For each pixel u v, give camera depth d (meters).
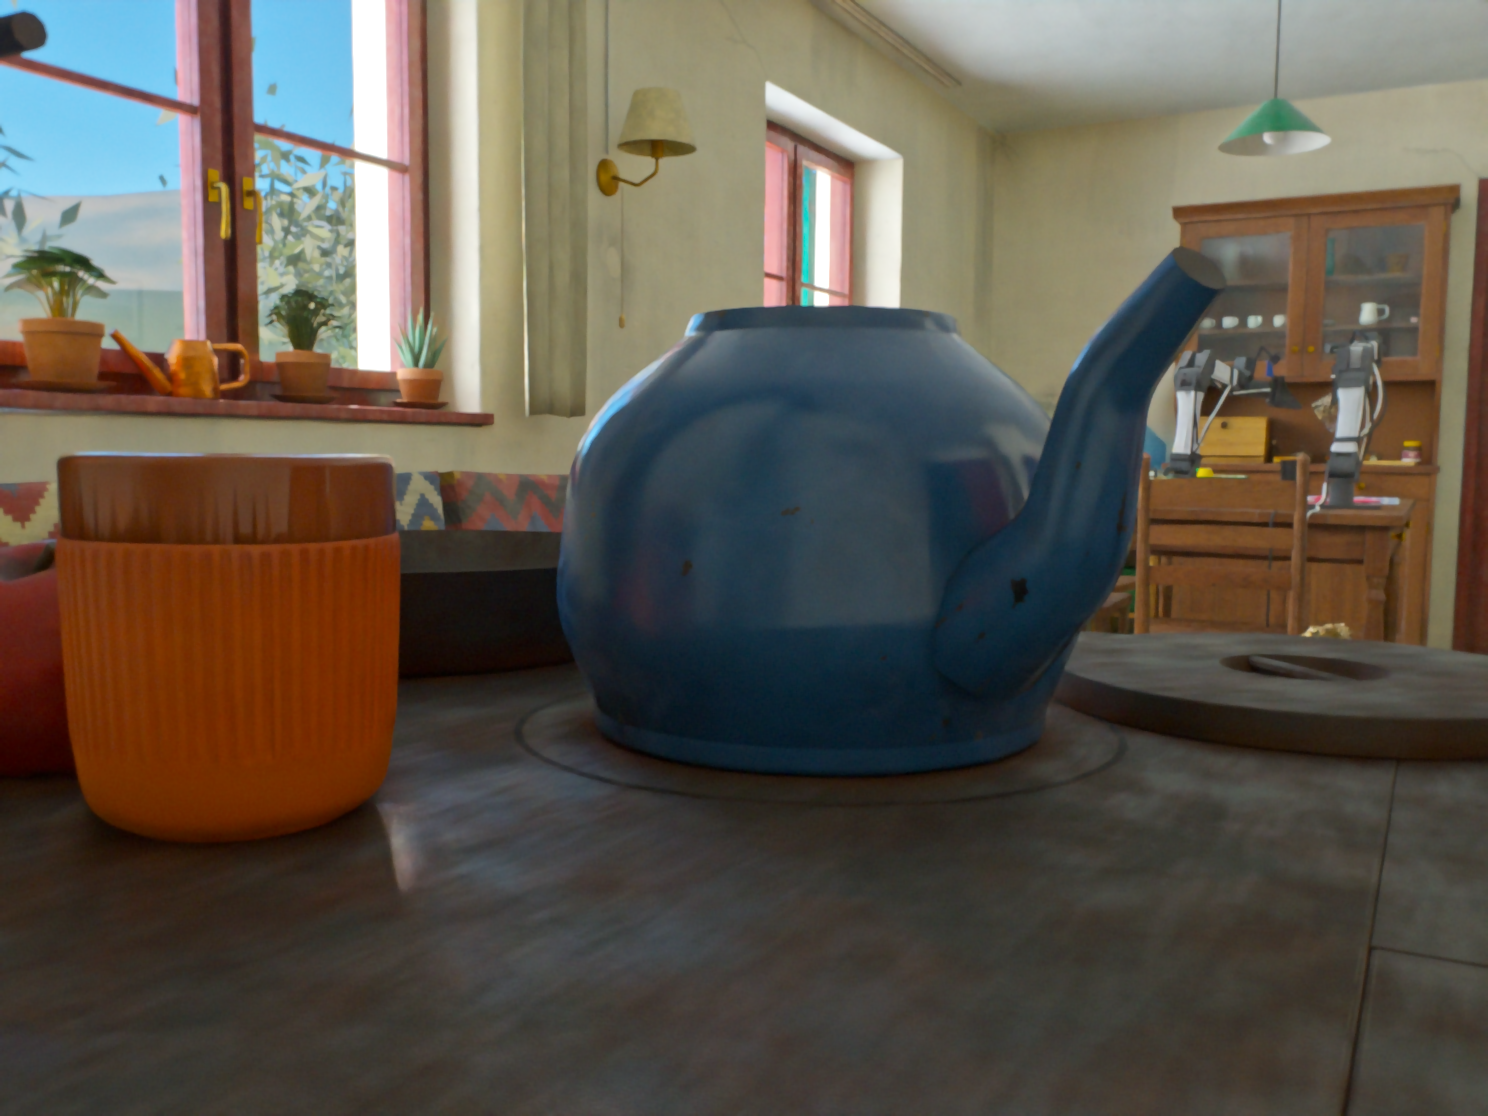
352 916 0.253
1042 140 6.179
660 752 0.378
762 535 0.347
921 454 0.351
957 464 0.354
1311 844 0.305
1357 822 0.324
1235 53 4.990
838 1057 0.196
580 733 0.418
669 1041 0.200
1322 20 4.605
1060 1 4.438
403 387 2.885
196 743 0.285
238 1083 0.186
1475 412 5.396
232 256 2.570
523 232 2.990
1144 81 5.378
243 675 0.286
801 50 4.415
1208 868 0.287
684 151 3.430
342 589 0.299
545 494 3.087
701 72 3.845
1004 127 6.157
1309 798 0.346
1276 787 0.358
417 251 3.005
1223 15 4.562
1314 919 0.256
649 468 0.365
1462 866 0.290
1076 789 0.353
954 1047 0.199
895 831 0.313
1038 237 6.222
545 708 0.457
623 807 0.332
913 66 5.199
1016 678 0.347
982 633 0.339
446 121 3.031
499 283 3.079
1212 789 0.355
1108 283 6.078
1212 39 4.825
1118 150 6.015
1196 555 3.500
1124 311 0.304
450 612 0.501
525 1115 0.178
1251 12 4.529
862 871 0.283
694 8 3.791
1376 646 0.535
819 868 0.284
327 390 2.816
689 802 0.337
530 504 3.030
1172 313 0.295
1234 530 3.026
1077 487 0.315
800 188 4.888
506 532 0.737
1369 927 0.253
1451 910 0.262
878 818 0.324
